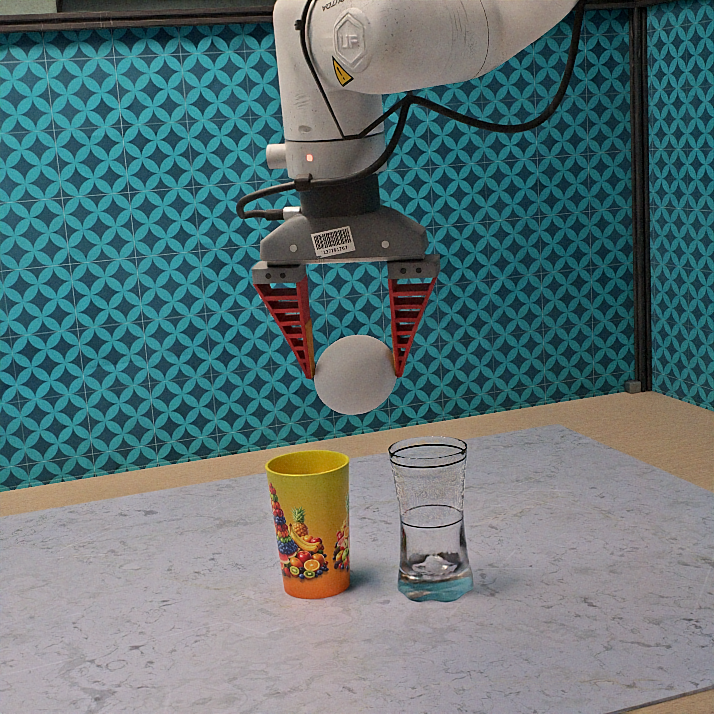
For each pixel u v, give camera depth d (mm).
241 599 1085
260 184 1534
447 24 753
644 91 1683
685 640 940
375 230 849
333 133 813
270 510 1333
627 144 1711
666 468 1396
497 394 1710
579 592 1048
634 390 1768
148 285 1507
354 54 741
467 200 1639
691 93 1589
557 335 1727
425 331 1653
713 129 1553
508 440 1552
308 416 1615
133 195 1481
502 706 855
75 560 1217
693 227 1625
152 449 1547
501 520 1248
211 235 1524
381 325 1628
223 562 1182
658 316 1737
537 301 1706
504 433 1587
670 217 1674
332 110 795
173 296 1521
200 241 1520
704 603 1007
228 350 1559
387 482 1407
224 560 1187
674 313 1696
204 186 1510
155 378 1532
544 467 1423
